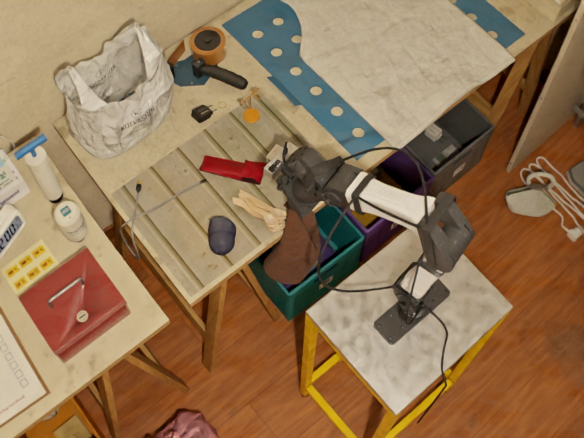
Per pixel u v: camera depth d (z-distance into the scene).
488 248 2.668
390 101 2.024
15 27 1.683
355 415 2.391
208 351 2.341
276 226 1.834
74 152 1.959
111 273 1.799
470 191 2.777
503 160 2.841
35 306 1.666
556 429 2.358
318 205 1.888
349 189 1.474
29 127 1.971
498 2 2.219
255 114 2.008
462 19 2.170
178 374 2.452
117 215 2.427
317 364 2.472
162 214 1.873
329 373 2.457
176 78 2.069
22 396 1.648
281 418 2.387
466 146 2.838
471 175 2.809
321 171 1.526
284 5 2.192
